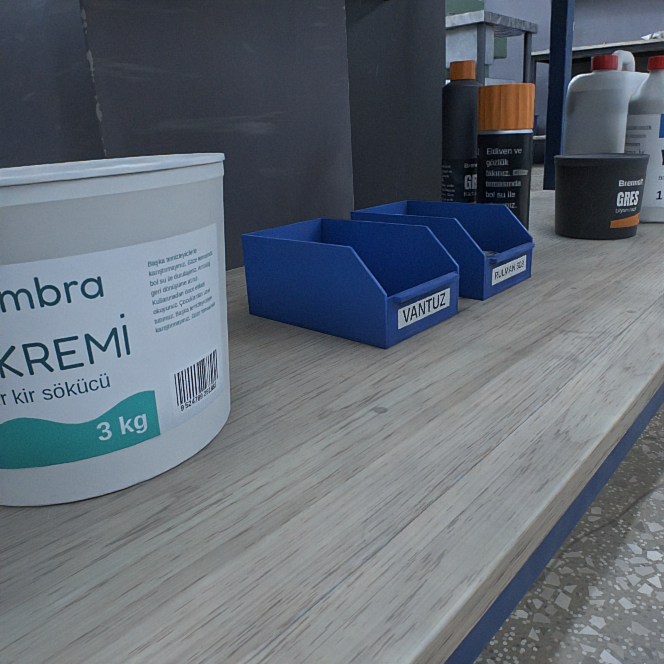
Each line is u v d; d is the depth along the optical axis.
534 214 1.006
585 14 4.474
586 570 0.467
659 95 0.809
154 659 0.180
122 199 0.229
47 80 0.645
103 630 0.192
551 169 1.336
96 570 0.220
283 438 0.312
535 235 0.820
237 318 0.522
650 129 0.827
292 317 0.491
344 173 0.883
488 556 0.216
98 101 0.584
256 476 0.278
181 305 0.267
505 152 0.655
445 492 0.258
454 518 0.239
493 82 3.029
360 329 0.440
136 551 0.230
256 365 0.413
